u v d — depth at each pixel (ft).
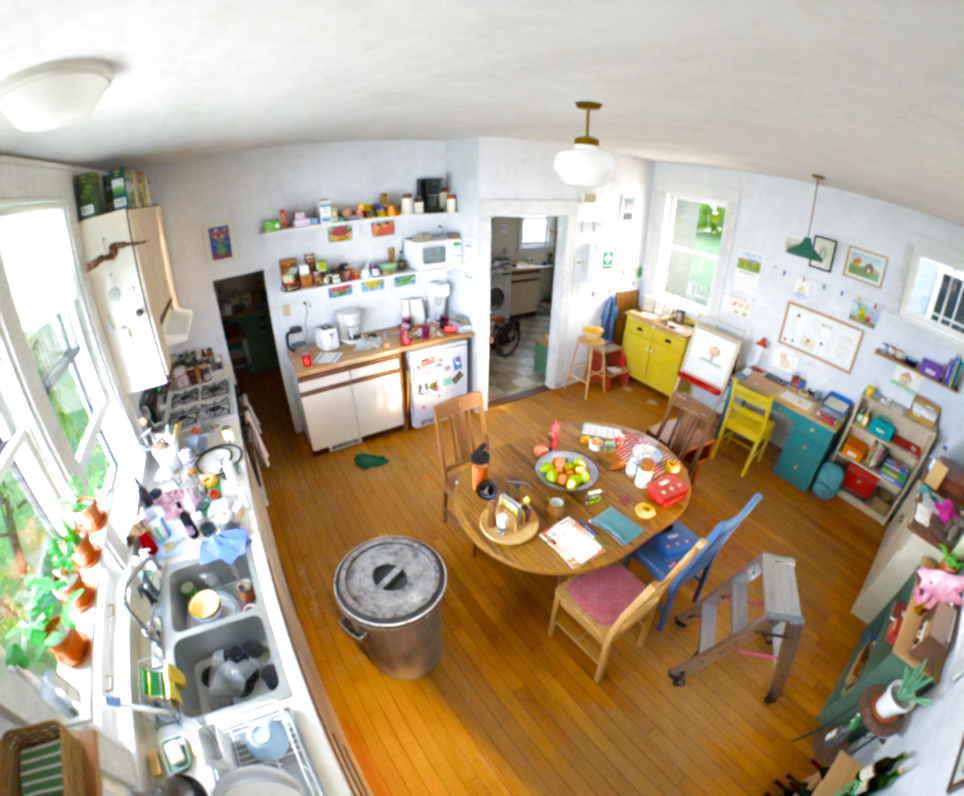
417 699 6.426
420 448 13.088
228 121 4.938
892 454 9.625
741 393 11.235
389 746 5.609
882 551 7.856
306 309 11.799
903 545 6.126
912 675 3.355
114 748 2.283
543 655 7.279
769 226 11.508
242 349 17.861
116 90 2.224
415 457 12.684
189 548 5.453
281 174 9.825
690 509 10.755
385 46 2.798
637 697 6.393
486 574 9.019
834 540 9.272
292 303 11.698
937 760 2.088
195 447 7.440
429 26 2.400
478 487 7.605
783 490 11.253
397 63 3.348
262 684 4.350
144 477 6.550
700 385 13.781
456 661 7.149
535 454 8.713
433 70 3.690
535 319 24.029
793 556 8.987
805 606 7.636
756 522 10.166
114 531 4.517
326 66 3.176
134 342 6.320
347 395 12.008
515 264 23.284
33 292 3.446
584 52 2.905
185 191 8.563
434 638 6.417
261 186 9.677
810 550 9.085
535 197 12.368
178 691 3.421
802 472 11.027
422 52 3.043
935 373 7.708
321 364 11.268
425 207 12.263
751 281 12.709
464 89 4.667
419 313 13.760
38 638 1.958
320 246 11.412
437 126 8.395
